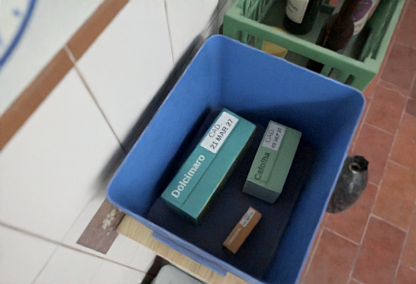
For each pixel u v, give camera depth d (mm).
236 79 596
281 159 572
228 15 542
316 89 521
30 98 269
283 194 622
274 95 581
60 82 295
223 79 614
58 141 336
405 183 1599
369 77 508
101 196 486
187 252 421
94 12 298
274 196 572
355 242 1486
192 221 570
